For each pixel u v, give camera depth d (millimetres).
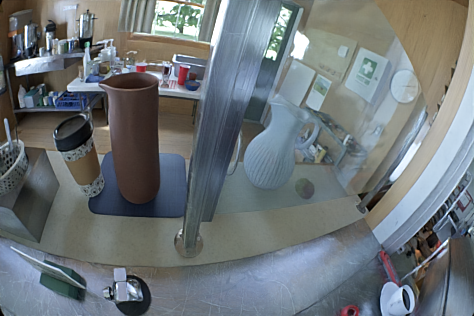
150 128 250
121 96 192
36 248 144
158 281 231
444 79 587
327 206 514
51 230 188
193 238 275
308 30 2086
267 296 264
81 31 1078
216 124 156
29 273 102
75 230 221
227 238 343
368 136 1382
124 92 191
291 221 427
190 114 2602
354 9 1321
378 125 1239
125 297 149
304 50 2207
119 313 163
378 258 387
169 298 216
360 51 1275
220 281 267
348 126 1614
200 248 303
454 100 202
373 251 402
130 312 168
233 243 338
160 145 1872
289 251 353
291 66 2500
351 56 1483
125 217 294
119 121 210
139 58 1859
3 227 95
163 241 291
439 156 266
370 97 1238
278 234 386
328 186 603
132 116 213
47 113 1490
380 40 1121
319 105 2010
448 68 526
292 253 351
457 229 948
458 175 202
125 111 205
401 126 1042
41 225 172
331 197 557
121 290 153
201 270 272
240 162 549
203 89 141
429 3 480
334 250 381
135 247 260
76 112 1757
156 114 255
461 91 172
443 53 534
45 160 205
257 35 120
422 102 826
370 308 256
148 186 303
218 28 109
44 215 188
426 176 307
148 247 271
